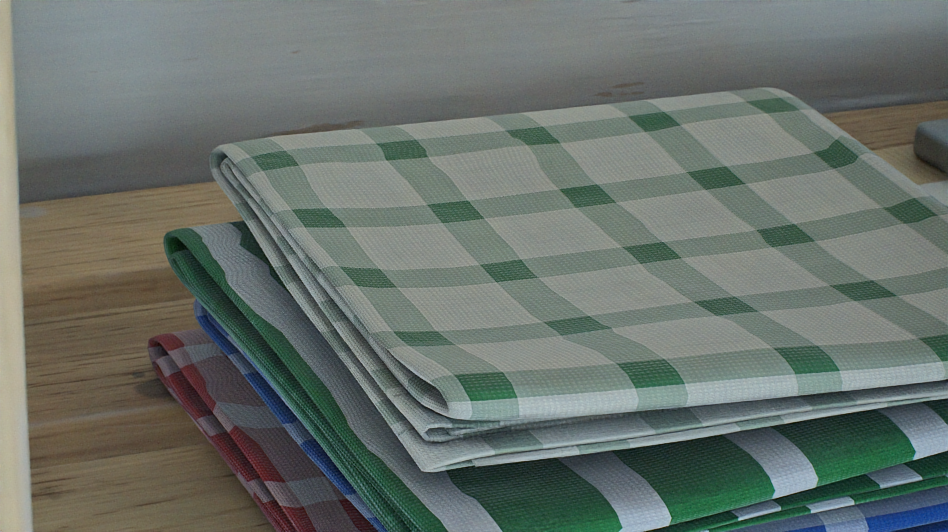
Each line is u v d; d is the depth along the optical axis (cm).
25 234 64.4
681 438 43.9
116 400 55.4
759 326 46.3
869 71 80.8
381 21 72.7
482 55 74.6
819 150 55.8
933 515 46.6
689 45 77.5
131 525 50.0
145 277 62.6
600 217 52.3
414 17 73.1
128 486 51.6
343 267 48.4
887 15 80.1
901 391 45.7
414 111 74.5
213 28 70.6
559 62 75.8
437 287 48.3
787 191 53.8
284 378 48.0
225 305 51.2
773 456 44.4
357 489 45.1
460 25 73.9
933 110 76.8
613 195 53.4
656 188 53.8
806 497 44.9
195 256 52.3
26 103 69.3
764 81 79.3
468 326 46.4
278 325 49.4
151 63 70.3
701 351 44.6
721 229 51.9
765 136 56.5
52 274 62.0
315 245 49.4
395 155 54.5
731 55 78.3
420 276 48.8
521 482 43.6
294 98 72.7
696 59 77.8
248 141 55.0
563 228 51.7
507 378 42.9
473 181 53.7
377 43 73.0
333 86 73.0
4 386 23.2
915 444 45.2
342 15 72.1
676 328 46.1
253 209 52.7
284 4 71.2
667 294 48.3
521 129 56.3
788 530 45.2
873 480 45.7
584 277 49.2
